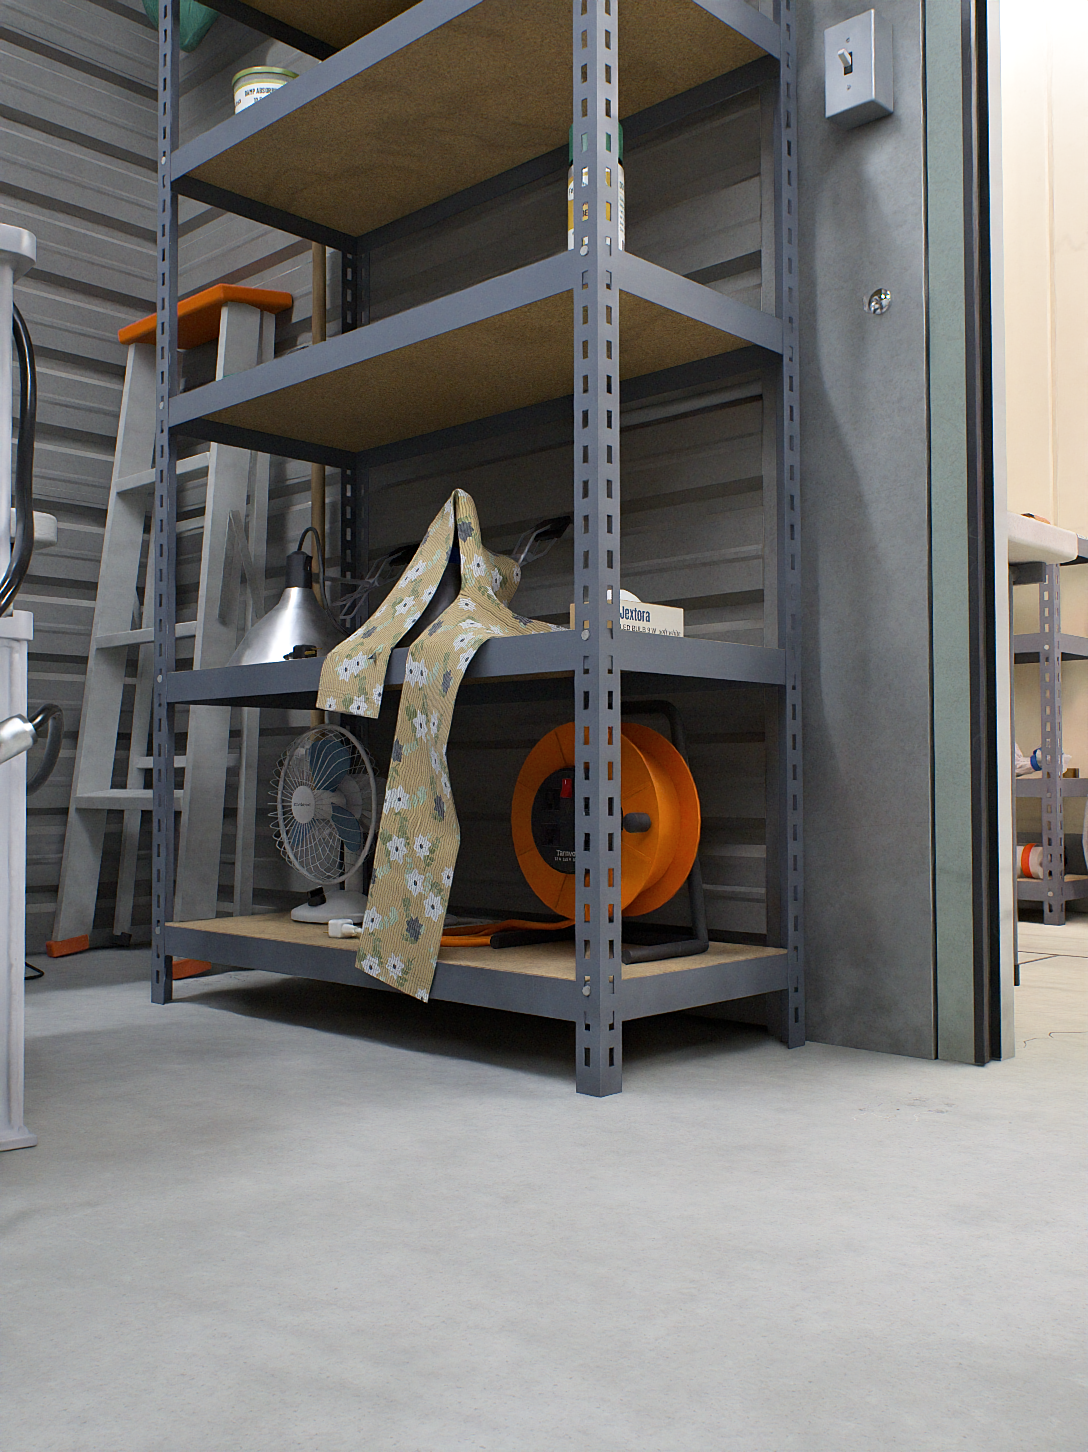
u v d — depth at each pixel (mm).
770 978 1664
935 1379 755
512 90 1872
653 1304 864
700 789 1867
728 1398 732
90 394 2759
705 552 1870
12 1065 1240
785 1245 973
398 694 2271
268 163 2091
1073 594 3429
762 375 1811
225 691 1941
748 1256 951
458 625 1637
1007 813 1640
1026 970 2383
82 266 2754
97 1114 1362
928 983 1624
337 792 2083
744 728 1841
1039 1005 2012
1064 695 3439
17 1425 703
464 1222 1026
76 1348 799
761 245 1817
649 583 1938
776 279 1767
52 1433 694
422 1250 965
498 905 2136
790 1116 1348
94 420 2764
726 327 1632
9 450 1265
